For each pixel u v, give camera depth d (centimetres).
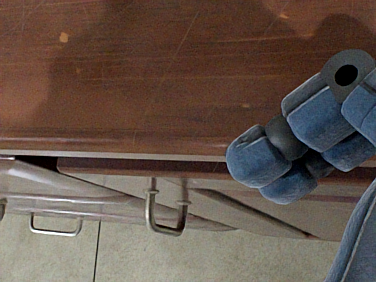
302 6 27.9
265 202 51.2
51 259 130.3
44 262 130.9
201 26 29.9
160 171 43.1
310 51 27.5
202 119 29.2
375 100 17.7
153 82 30.5
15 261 134.0
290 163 20.4
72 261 128.2
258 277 111.7
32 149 33.8
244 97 28.5
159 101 30.2
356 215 14.8
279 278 110.1
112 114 31.2
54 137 32.6
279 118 19.9
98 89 31.8
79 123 32.0
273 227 80.9
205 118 29.1
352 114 18.1
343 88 18.6
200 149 29.5
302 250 109.1
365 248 14.3
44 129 32.8
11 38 34.6
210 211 66.9
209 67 29.4
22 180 55.7
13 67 34.3
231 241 114.7
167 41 30.5
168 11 30.7
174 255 119.0
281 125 19.7
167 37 30.6
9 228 135.9
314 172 21.1
